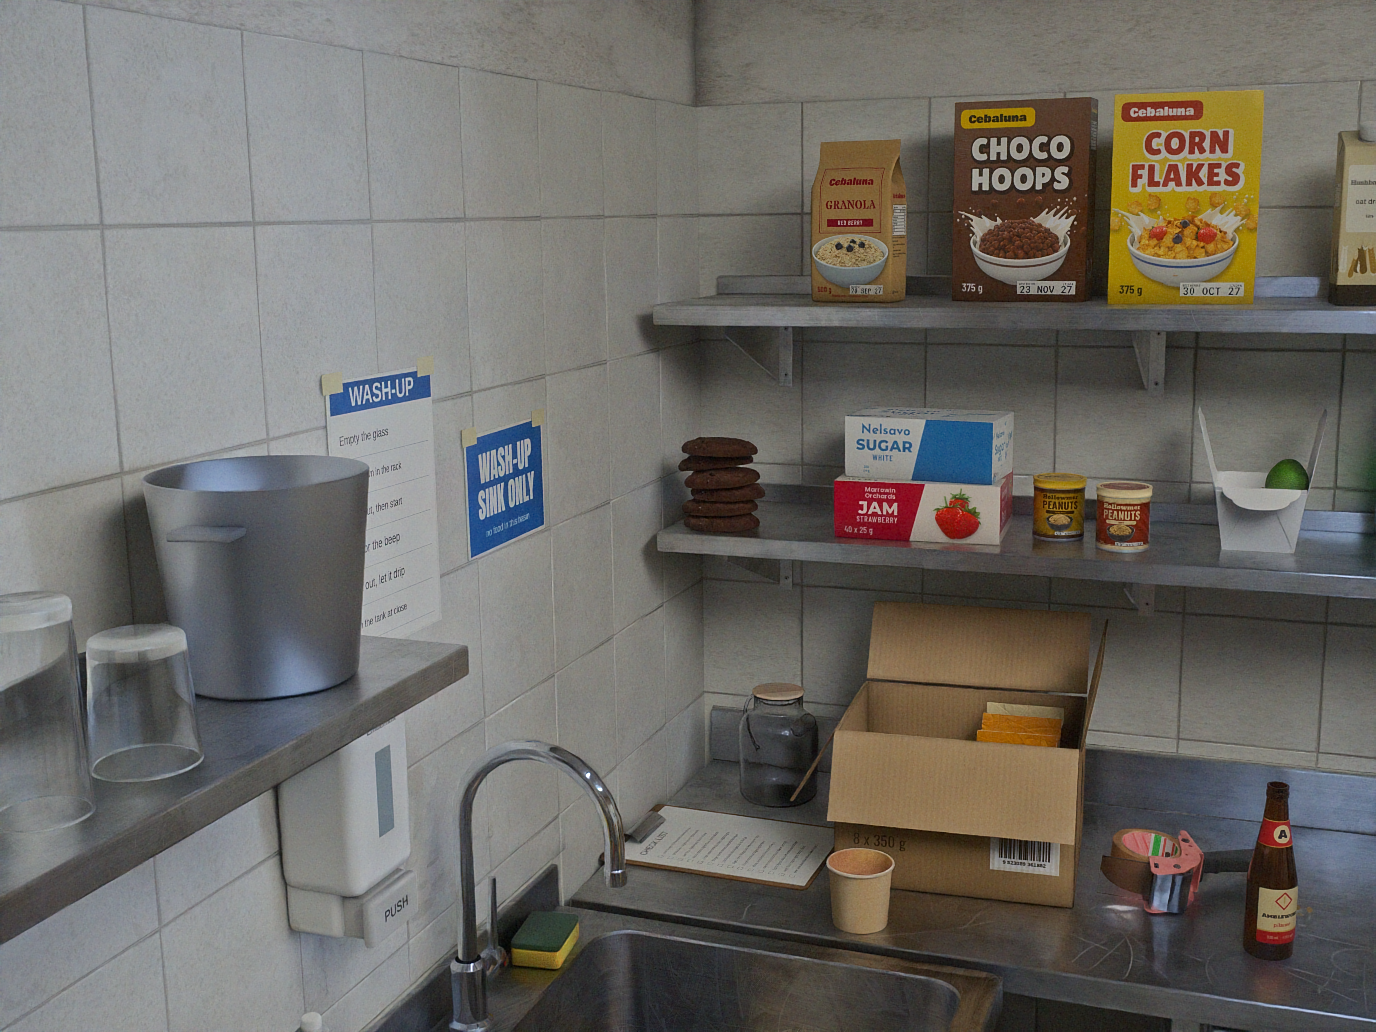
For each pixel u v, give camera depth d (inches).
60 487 48.23
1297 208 87.28
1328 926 79.90
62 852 36.50
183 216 52.85
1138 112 81.65
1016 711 89.37
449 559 71.53
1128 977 74.96
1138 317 80.01
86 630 49.53
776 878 86.35
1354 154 78.68
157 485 49.61
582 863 87.83
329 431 61.64
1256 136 80.21
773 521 94.53
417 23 66.65
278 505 46.25
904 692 92.96
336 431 62.07
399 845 61.38
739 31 96.81
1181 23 87.73
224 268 55.07
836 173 87.89
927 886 84.53
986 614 93.08
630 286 89.89
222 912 56.96
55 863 35.88
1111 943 78.46
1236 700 93.34
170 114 51.94
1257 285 88.24
